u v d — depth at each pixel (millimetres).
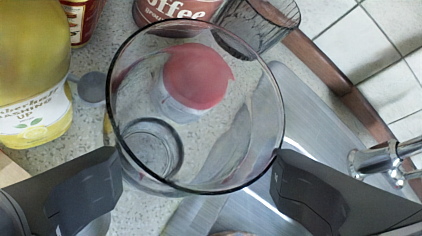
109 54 270
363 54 329
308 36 361
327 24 329
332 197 90
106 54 269
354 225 65
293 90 359
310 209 103
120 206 226
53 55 114
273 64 358
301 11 337
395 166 295
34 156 207
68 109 190
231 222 432
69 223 92
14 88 112
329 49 357
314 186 101
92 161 111
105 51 270
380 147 315
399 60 300
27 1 81
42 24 97
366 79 357
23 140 179
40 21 95
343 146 368
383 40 294
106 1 285
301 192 109
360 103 382
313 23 341
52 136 206
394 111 360
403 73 307
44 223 62
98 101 246
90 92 248
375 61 324
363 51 325
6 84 105
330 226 89
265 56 362
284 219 474
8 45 89
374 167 320
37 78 118
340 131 376
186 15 258
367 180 371
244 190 462
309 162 115
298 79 369
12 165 189
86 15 215
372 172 328
